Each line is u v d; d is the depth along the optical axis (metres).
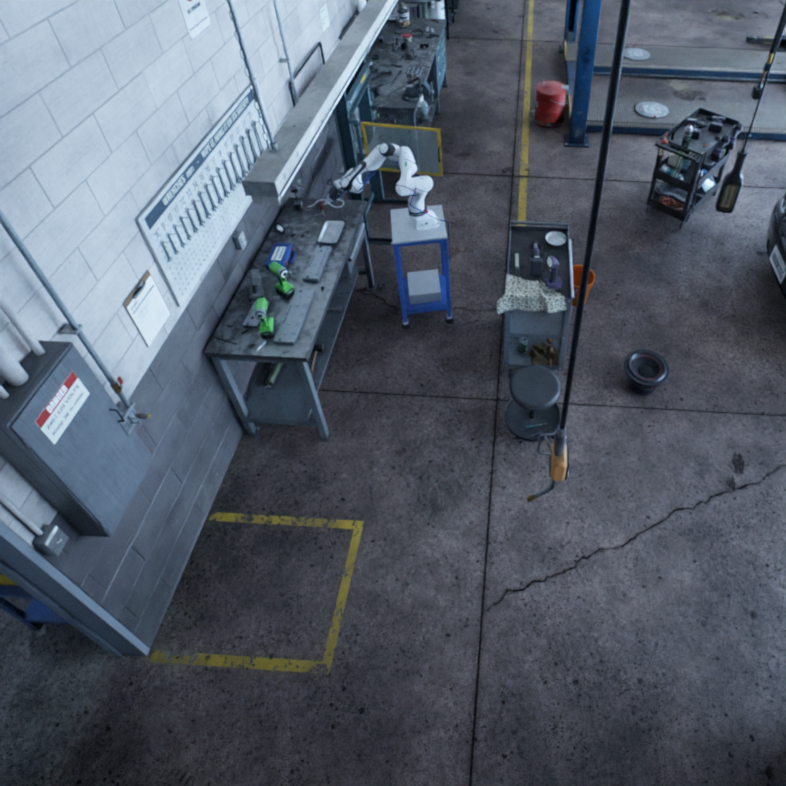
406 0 7.565
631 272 5.282
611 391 4.319
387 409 4.171
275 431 4.025
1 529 2.126
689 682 2.999
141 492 2.930
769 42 9.234
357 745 2.791
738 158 2.702
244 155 3.789
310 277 3.847
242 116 3.737
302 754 2.763
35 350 2.176
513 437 4.023
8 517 2.155
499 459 3.899
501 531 3.548
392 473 3.812
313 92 2.302
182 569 3.338
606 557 3.447
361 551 3.448
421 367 4.451
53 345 2.234
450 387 4.320
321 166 5.313
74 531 2.487
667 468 3.873
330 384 4.321
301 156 2.050
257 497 3.678
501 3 10.505
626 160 6.678
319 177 5.275
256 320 3.570
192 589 3.281
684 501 3.708
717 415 4.182
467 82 8.098
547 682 2.989
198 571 3.351
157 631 3.127
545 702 2.927
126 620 2.861
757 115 7.188
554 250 4.221
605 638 3.138
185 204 3.150
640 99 7.449
